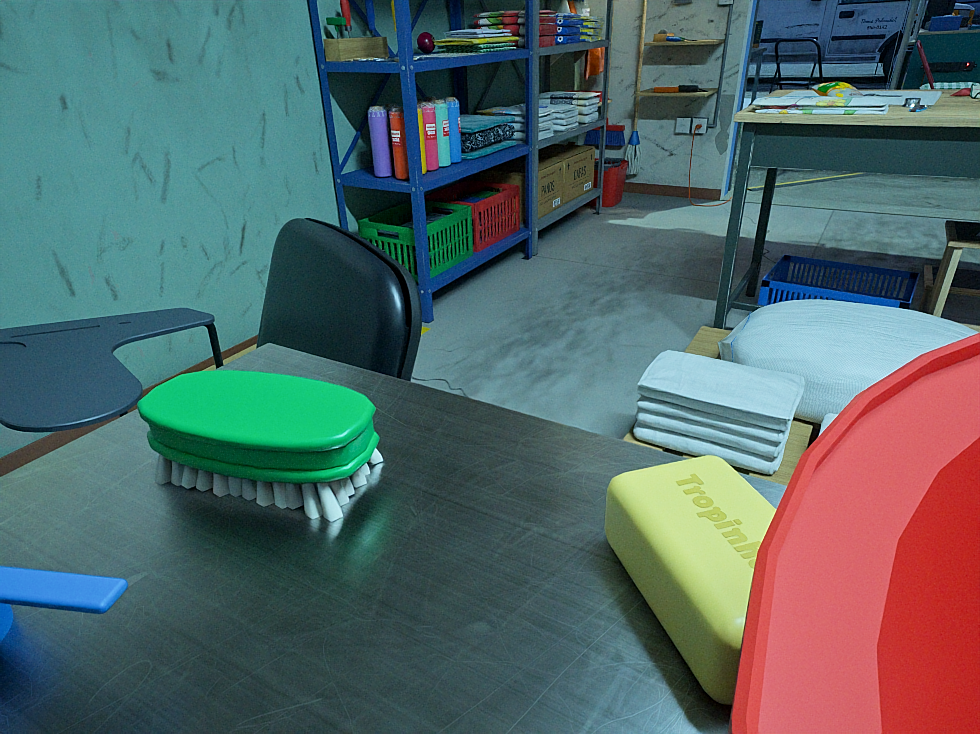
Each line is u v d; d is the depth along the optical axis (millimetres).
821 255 3216
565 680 244
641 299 2791
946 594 154
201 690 246
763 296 2424
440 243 2671
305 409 334
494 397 2096
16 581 245
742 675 87
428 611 274
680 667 248
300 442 310
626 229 3720
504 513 327
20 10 1597
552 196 3503
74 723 237
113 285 1917
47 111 1685
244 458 323
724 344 1896
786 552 115
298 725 232
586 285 2958
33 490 356
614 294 2851
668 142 4238
